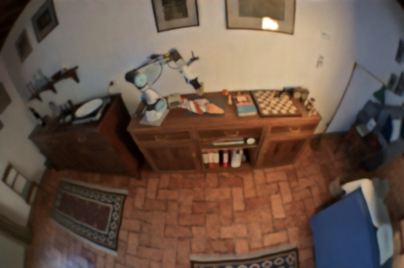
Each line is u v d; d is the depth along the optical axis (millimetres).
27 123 1316
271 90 1213
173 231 1219
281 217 1177
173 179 1626
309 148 1670
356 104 1237
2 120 712
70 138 1092
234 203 1368
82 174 1731
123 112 1380
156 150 1269
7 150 817
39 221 1053
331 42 795
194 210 1361
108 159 1325
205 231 1202
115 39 900
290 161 1424
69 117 1133
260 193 1398
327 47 844
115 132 1231
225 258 991
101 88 1237
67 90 1193
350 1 406
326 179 1322
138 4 716
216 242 1115
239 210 1309
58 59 893
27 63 759
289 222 1119
